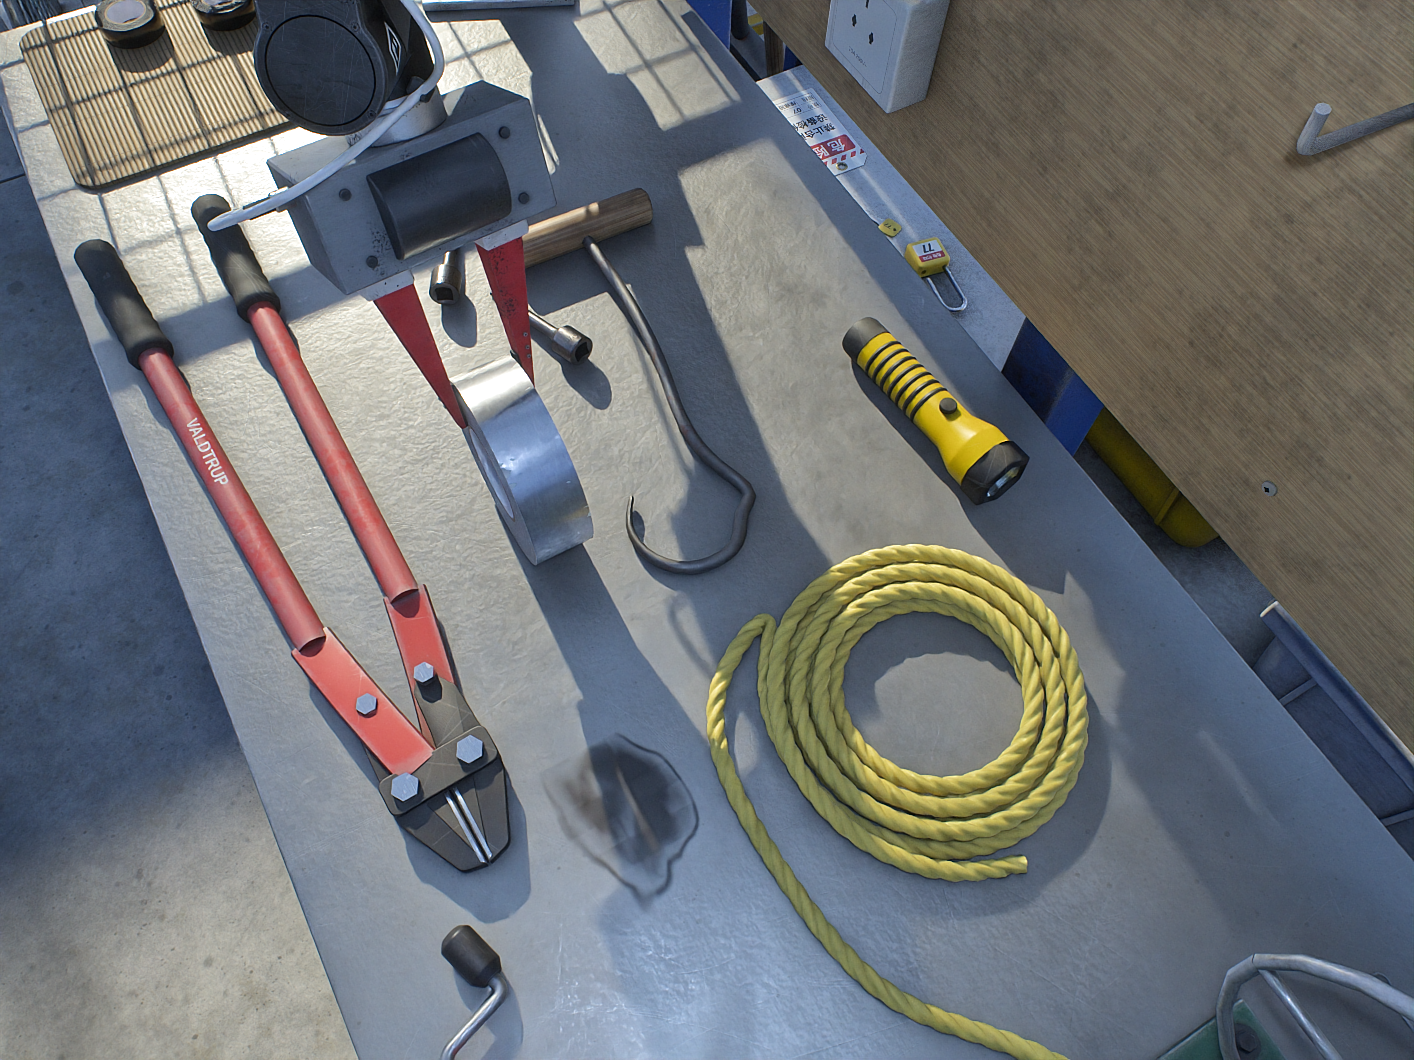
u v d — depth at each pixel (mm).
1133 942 650
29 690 1582
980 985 636
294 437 803
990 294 1205
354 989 626
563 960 636
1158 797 692
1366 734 838
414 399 822
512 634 733
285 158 579
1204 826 684
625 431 814
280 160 578
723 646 733
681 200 927
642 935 644
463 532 769
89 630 1629
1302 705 923
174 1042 1369
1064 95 644
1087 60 616
